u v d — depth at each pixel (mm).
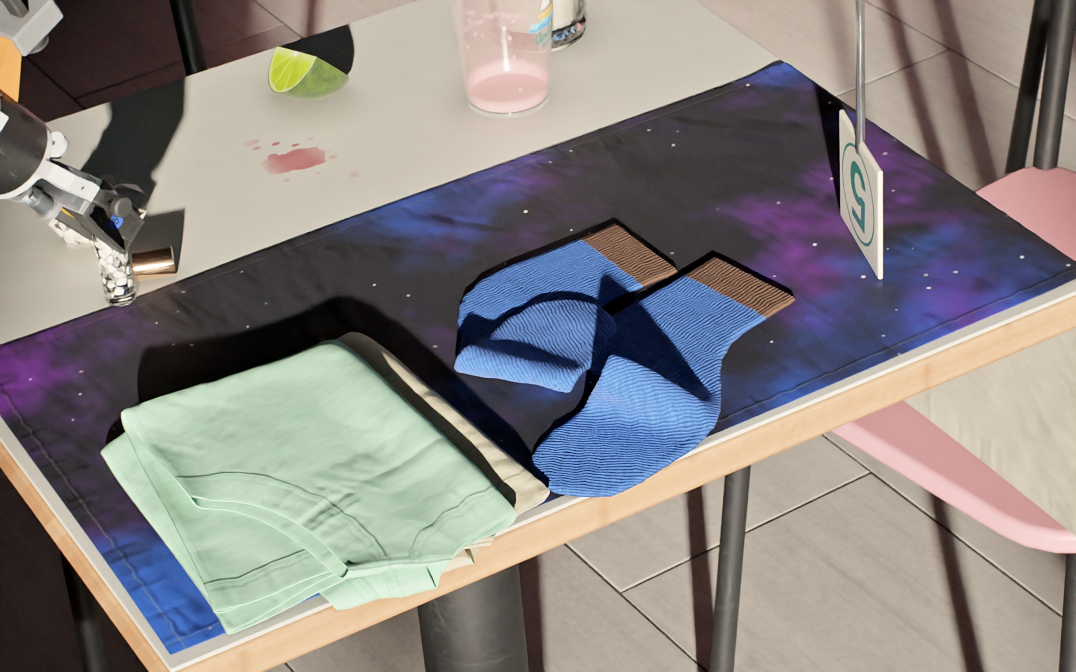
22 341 1786
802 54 3514
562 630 2646
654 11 2088
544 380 1693
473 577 1597
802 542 2727
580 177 1901
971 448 1987
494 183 1903
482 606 1990
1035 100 3025
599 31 2069
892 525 2739
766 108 1958
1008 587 2652
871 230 1766
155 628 1545
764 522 2758
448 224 1864
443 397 1703
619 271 1797
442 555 1556
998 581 2660
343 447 1640
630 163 1911
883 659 2581
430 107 1995
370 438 1643
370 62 2055
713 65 2015
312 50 2076
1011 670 2557
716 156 1910
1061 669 2066
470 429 1651
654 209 1861
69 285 1837
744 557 2715
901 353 1706
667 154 1917
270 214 1892
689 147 1923
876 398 1699
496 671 2027
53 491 1655
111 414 1714
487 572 1601
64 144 1703
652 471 1626
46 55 3653
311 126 1985
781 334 1732
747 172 1891
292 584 1553
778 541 2731
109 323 1796
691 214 1853
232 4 3734
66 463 1676
